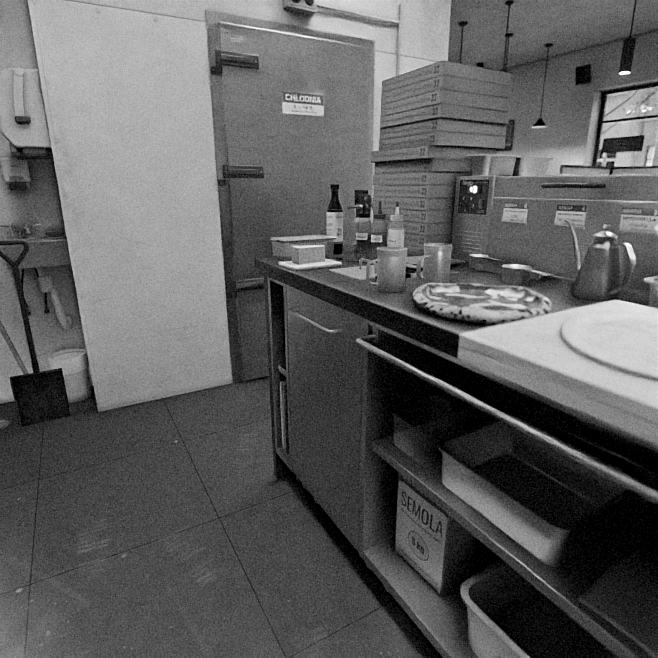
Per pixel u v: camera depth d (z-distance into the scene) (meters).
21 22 2.128
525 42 5.787
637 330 0.710
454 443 1.012
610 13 4.769
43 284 2.311
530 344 0.665
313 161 2.615
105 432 2.211
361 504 1.242
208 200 2.417
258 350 2.756
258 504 1.706
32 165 2.297
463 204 1.487
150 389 2.526
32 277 2.427
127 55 2.059
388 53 2.721
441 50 2.909
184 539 1.534
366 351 1.097
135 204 2.242
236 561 1.443
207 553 1.474
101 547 1.497
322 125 2.584
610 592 0.728
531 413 1.134
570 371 0.567
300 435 1.556
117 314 2.335
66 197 2.086
